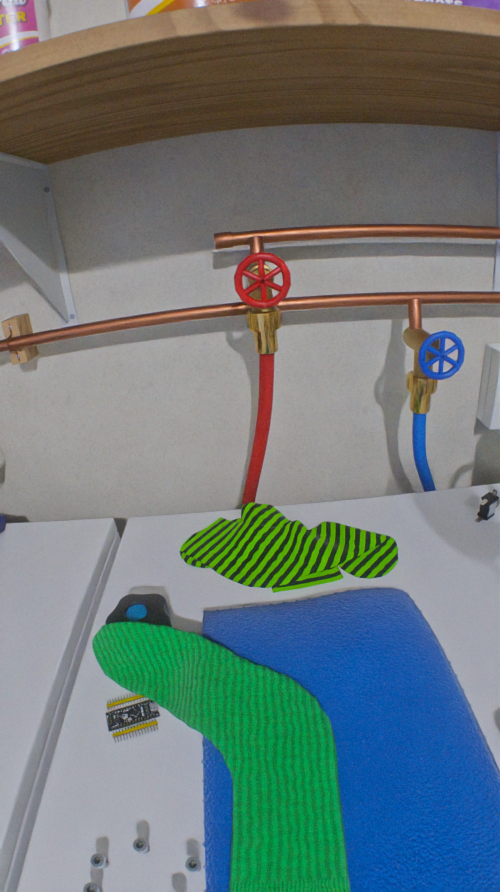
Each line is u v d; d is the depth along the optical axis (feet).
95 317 1.725
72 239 1.556
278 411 1.943
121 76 0.730
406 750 0.798
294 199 1.486
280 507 1.781
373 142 1.358
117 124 1.082
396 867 0.588
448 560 1.387
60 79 0.676
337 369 1.838
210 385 1.883
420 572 1.361
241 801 0.741
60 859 0.687
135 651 1.104
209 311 1.554
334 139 1.361
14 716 1.016
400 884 0.559
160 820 0.773
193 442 2.026
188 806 0.801
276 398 1.911
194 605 1.360
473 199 1.440
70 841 0.725
